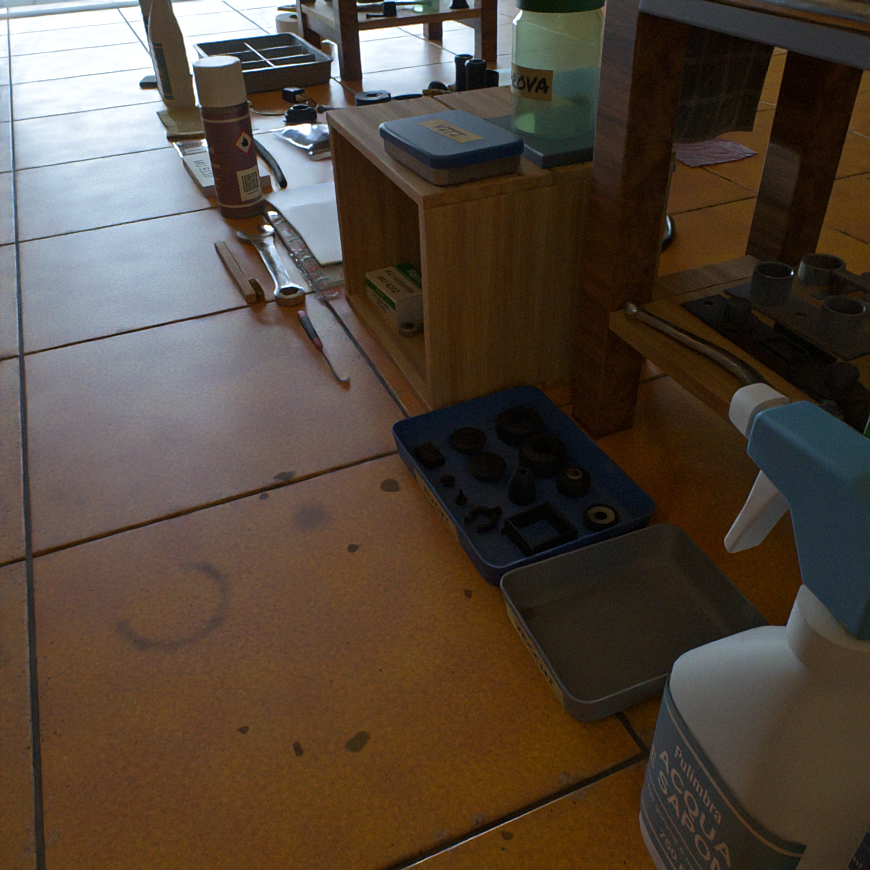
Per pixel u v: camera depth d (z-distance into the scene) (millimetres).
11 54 2149
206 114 1090
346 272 926
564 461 683
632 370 695
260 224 1155
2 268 1063
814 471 270
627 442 722
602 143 595
